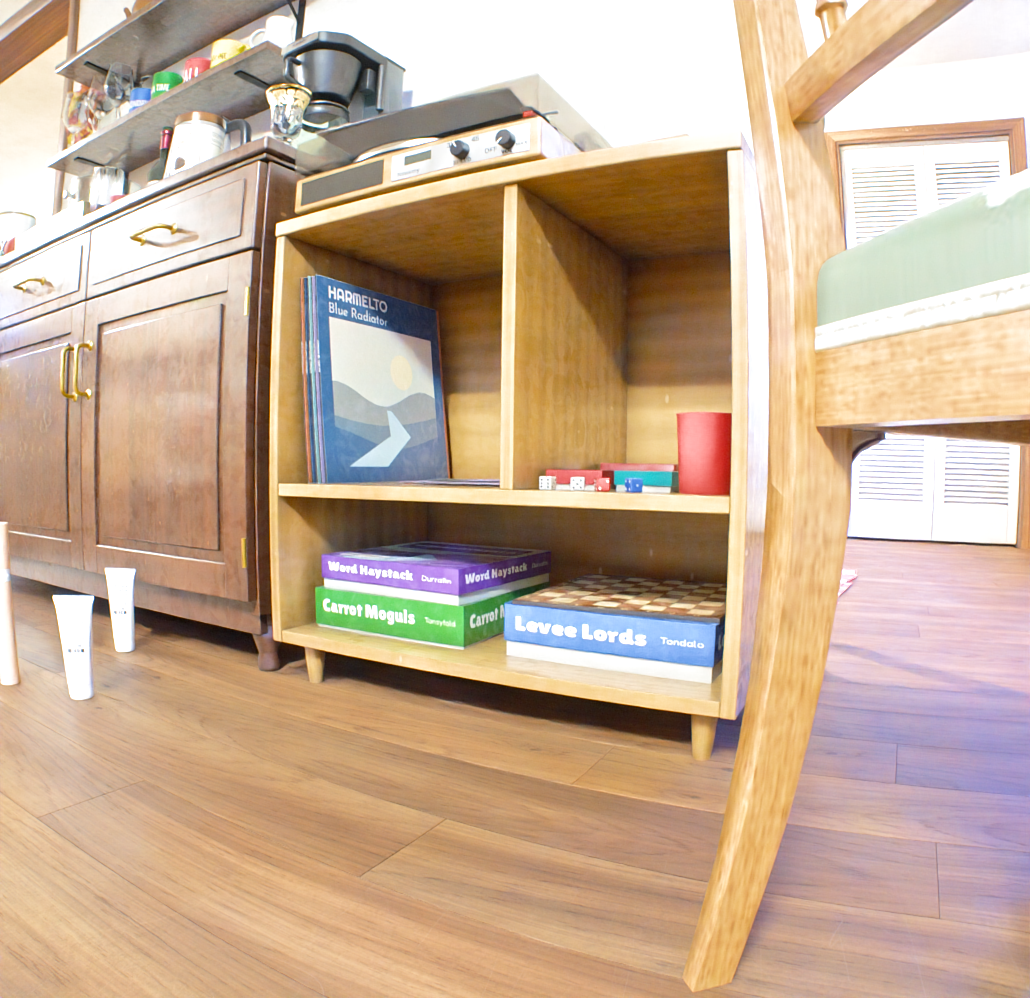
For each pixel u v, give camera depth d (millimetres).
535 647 939
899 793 685
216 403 1081
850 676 1128
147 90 1621
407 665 952
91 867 509
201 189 1086
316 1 1527
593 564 1239
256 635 1119
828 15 309
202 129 1156
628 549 1209
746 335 725
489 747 851
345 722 917
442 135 939
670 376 1158
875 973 408
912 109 3120
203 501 1106
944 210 285
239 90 1494
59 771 679
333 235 1033
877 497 3400
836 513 387
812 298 375
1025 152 2879
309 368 1062
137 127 1618
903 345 309
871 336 330
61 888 473
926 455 3272
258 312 1052
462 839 622
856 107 3250
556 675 867
